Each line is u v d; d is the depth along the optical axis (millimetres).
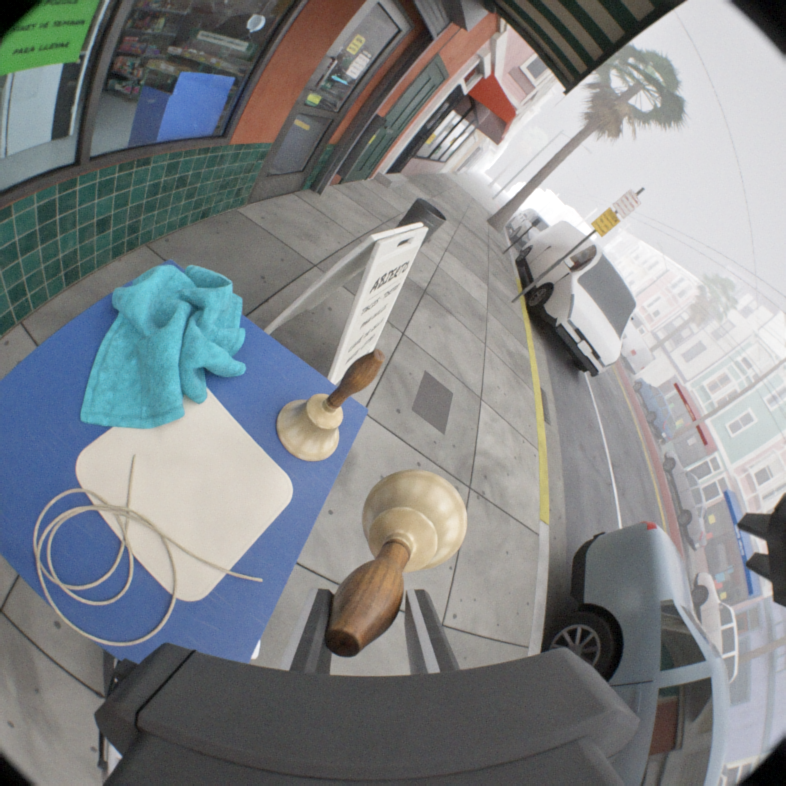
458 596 1482
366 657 1054
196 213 1675
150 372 258
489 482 2132
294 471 338
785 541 84
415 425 1988
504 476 2276
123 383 255
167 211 1393
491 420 2563
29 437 167
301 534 303
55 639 414
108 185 846
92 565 164
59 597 127
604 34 564
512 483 2294
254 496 293
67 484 180
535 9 781
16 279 631
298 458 349
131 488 218
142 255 1376
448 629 1334
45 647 366
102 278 1156
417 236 1363
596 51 755
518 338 4135
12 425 156
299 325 1847
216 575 230
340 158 2708
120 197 973
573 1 478
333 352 1899
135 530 204
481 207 11071
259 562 263
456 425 2239
